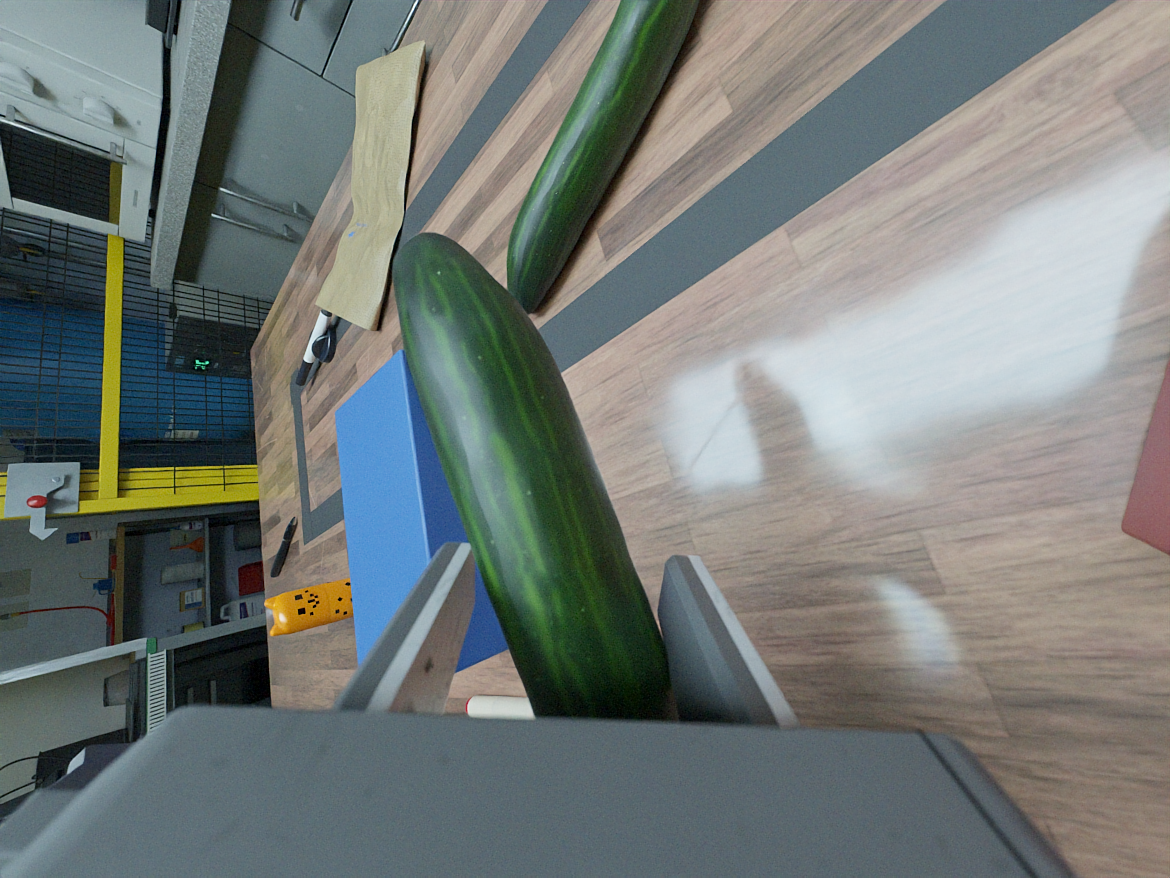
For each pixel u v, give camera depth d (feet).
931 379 0.493
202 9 2.162
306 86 2.705
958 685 0.471
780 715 0.209
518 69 1.009
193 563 9.410
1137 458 0.394
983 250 0.466
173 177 2.932
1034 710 0.433
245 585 10.590
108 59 2.678
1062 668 0.421
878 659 0.520
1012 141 0.453
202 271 3.940
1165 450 0.347
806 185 0.586
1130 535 0.377
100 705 6.901
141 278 6.209
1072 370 0.421
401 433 0.793
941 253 0.490
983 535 0.461
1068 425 0.422
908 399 0.507
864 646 0.530
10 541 8.319
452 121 1.201
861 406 0.538
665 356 0.727
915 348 0.503
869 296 0.535
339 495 1.698
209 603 9.140
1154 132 0.392
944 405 0.485
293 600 1.109
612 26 0.662
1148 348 0.391
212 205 3.336
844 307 0.553
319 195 3.463
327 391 1.819
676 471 0.708
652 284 0.747
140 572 9.437
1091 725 0.408
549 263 0.829
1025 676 0.438
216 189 3.221
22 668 4.301
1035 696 0.433
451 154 1.199
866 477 0.533
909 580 0.502
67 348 5.645
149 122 2.864
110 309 3.657
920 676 0.493
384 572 0.827
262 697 9.639
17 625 8.067
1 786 6.051
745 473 0.633
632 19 0.643
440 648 0.279
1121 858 0.394
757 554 0.618
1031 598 0.436
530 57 0.981
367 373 1.547
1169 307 0.384
